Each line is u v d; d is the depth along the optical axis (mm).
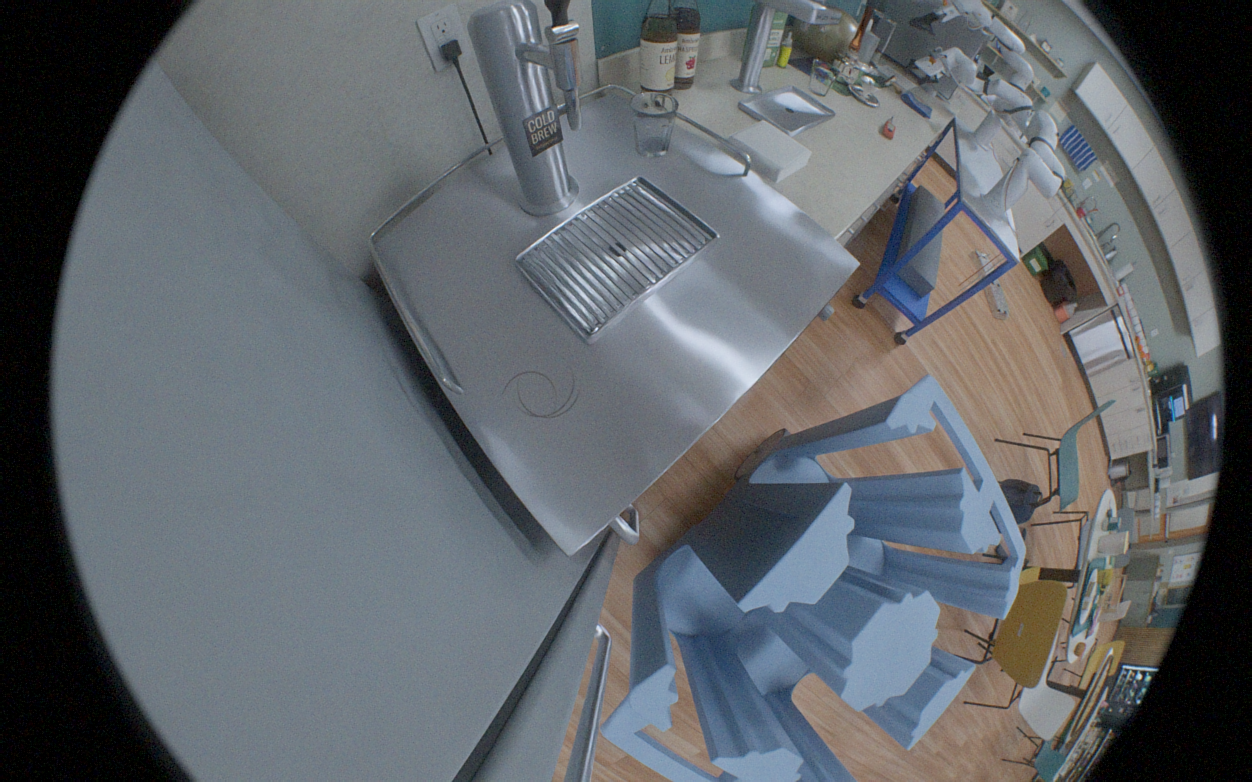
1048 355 1408
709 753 352
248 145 172
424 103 380
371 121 332
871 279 1475
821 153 563
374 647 110
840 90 665
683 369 410
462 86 403
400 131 391
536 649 239
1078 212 769
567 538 362
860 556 894
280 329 191
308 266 298
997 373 1358
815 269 449
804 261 452
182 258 71
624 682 1039
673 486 1237
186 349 73
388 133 376
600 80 575
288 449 143
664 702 365
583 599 425
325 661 76
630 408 398
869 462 1250
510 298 434
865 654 371
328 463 178
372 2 153
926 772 674
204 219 96
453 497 334
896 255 1265
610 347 417
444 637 164
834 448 718
